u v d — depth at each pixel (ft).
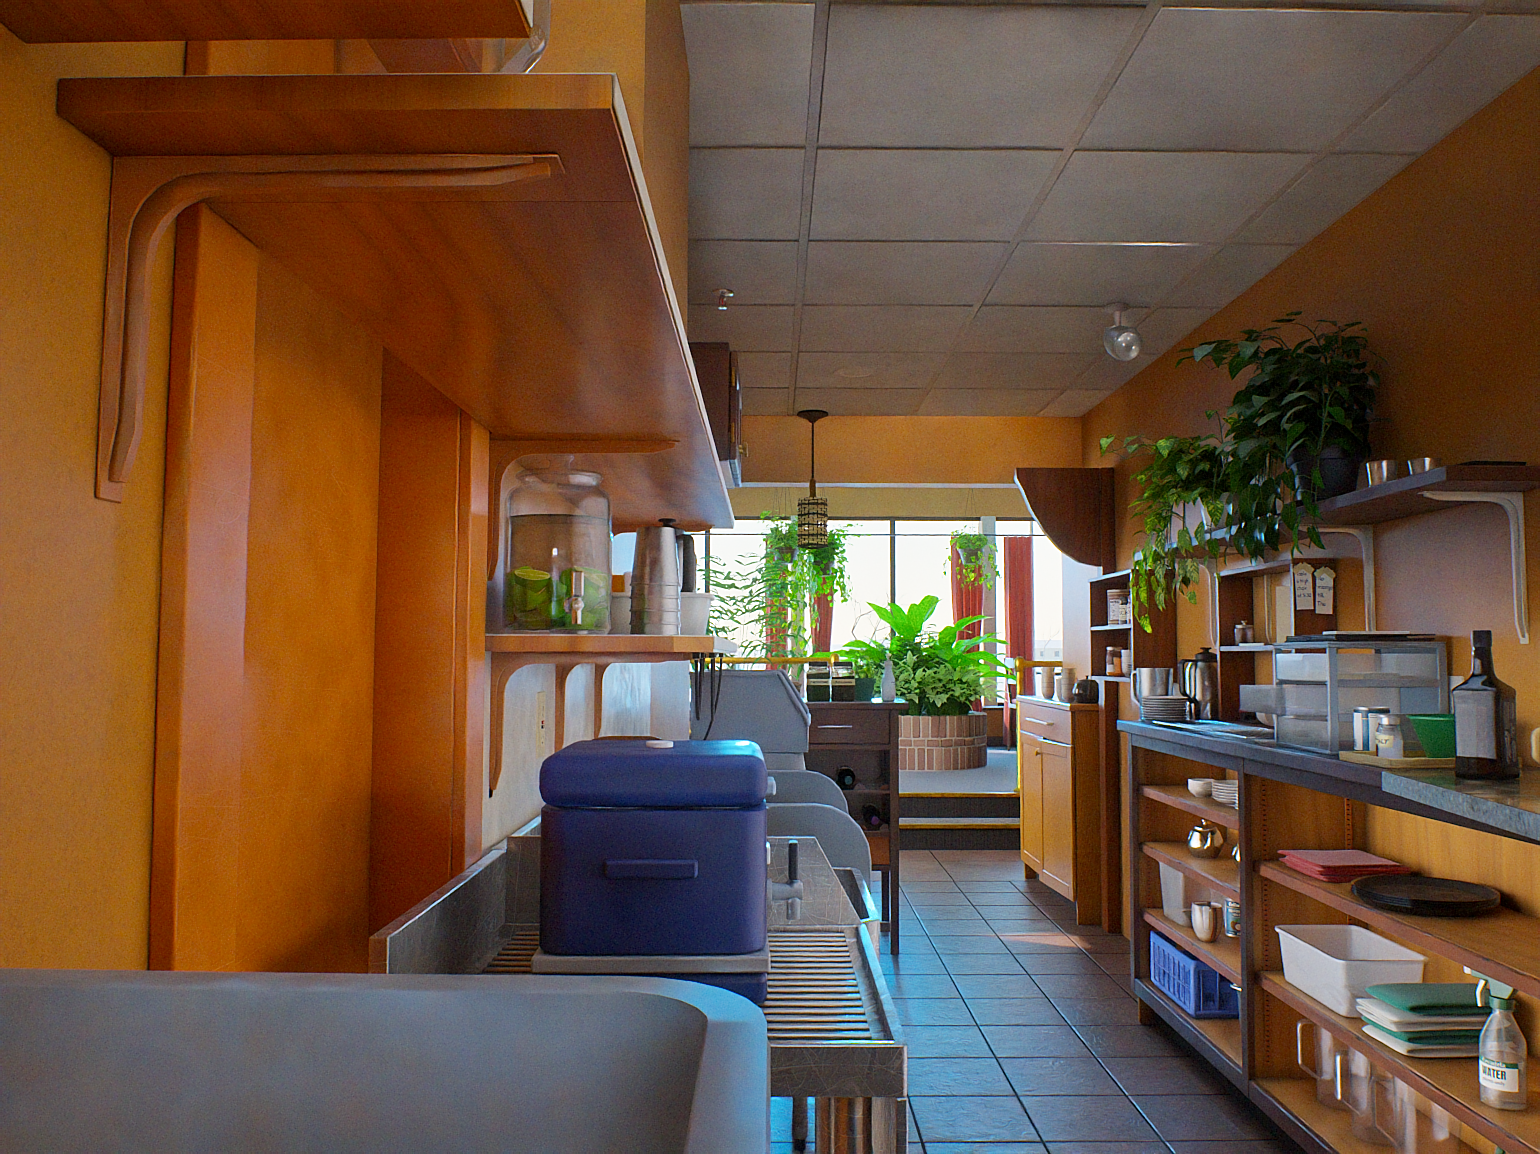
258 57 2.801
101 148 2.239
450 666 4.801
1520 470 7.152
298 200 2.510
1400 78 7.661
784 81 7.768
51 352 2.090
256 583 3.678
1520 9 6.797
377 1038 1.192
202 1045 1.190
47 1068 1.184
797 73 7.659
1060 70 7.592
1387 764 7.411
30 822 2.032
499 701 5.431
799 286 12.193
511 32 1.979
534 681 6.420
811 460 18.703
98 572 2.246
